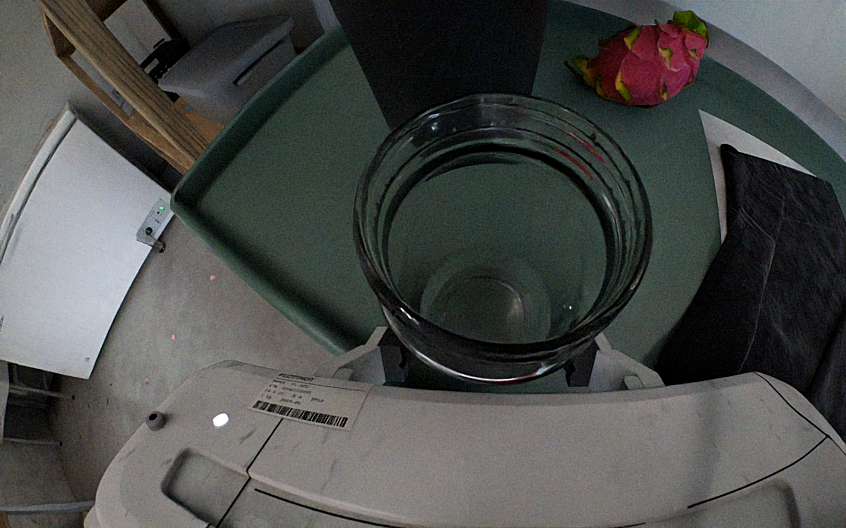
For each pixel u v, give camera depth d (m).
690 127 0.208
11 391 0.780
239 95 0.463
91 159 0.872
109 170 0.978
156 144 0.686
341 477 0.054
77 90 0.953
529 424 0.062
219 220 0.263
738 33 0.175
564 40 0.278
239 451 0.059
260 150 0.288
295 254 0.229
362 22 0.138
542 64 0.265
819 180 0.149
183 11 0.727
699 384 0.059
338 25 0.316
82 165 0.841
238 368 0.091
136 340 1.197
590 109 0.233
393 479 0.053
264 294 0.186
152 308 1.245
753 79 0.201
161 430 0.061
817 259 0.130
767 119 0.189
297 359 1.014
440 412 0.070
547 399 0.069
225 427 0.066
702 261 0.166
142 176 1.153
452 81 0.164
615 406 0.061
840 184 0.136
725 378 0.057
